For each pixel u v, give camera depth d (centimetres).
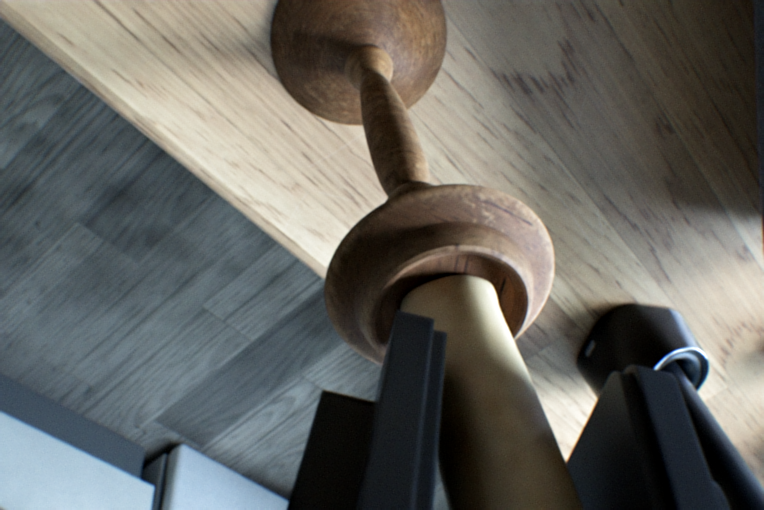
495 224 10.8
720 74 25.0
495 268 11.1
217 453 170.0
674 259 30.0
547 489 7.6
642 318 30.4
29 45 107.6
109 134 117.8
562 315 31.2
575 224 28.2
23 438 132.5
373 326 11.1
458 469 8.2
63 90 112.4
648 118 25.7
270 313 145.8
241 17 21.7
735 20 23.8
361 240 10.9
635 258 29.7
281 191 25.5
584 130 25.7
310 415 166.2
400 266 10.5
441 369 8.1
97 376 150.0
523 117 25.0
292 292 143.2
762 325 33.3
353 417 8.1
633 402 8.2
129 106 22.9
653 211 28.3
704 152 26.9
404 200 10.6
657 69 24.6
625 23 23.4
